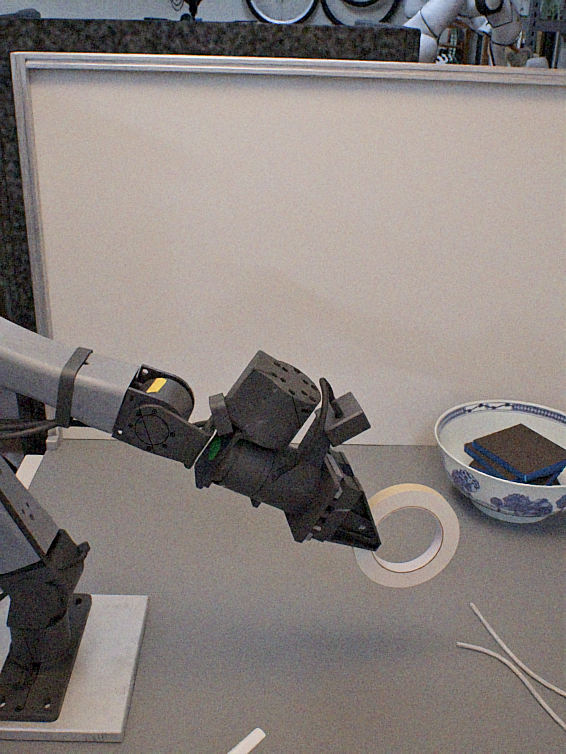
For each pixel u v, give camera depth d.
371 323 1.301
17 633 0.859
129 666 0.898
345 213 1.224
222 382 1.341
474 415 1.319
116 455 1.338
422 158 1.190
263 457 0.758
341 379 1.342
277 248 1.245
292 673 0.919
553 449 1.212
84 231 1.229
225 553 1.114
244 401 0.727
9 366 0.722
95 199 1.208
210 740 0.831
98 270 1.255
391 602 1.033
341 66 1.115
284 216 1.224
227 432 0.738
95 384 0.726
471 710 0.877
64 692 0.854
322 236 1.238
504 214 1.228
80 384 0.725
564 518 1.213
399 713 0.871
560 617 1.015
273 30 1.778
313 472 0.783
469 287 1.277
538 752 0.828
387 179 1.203
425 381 1.346
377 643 0.966
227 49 1.785
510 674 0.926
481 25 3.166
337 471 0.786
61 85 1.138
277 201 1.214
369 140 1.178
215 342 1.310
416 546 1.141
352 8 7.072
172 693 0.886
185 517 1.187
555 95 1.154
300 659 0.939
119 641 0.933
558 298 1.287
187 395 0.768
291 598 1.035
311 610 1.015
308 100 1.153
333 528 0.796
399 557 1.117
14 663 0.880
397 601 1.035
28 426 0.740
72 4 6.996
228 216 1.223
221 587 1.049
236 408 0.731
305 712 0.869
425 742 0.837
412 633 0.983
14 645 0.874
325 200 1.215
